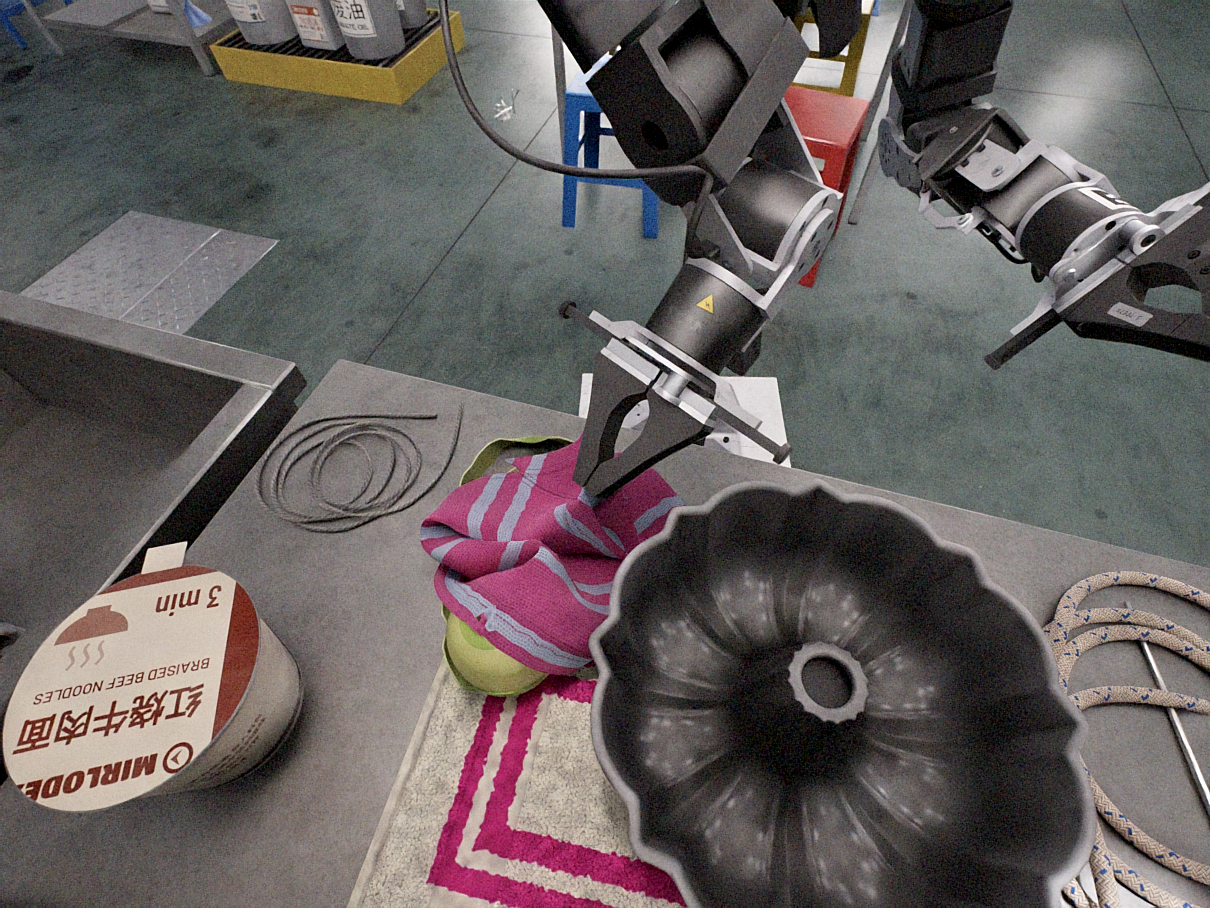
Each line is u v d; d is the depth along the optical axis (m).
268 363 0.599
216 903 0.345
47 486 0.756
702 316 0.329
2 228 2.208
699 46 0.276
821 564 0.427
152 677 0.324
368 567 0.467
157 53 3.105
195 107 2.742
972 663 0.371
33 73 2.991
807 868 0.336
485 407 0.559
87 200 2.307
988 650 0.358
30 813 0.373
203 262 2.067
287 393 0.599
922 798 0.358
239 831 0.365
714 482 0.506
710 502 0.379
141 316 1.906
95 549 0.702
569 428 0.543
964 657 0.376
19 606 0.663
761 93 0.281
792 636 0.414
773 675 0.332
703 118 0.277
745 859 0.340
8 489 0.754
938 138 0.510
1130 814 0.362
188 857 0.358
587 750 0.384
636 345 0.347
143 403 0.718
